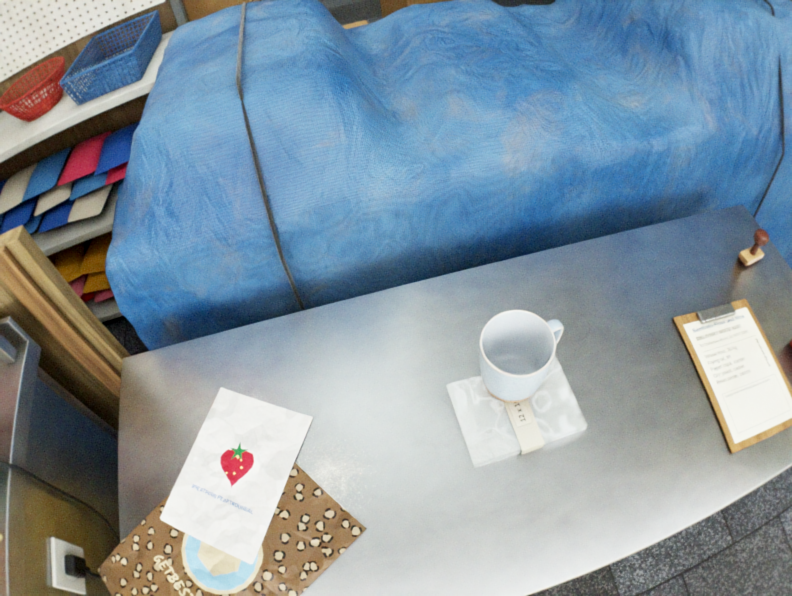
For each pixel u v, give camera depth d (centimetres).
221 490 63.6
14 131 114.0
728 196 100.6
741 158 90.2
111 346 88.3
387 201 81.7
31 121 114.8
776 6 76.0
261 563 57.5
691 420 62.3
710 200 99.4
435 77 88.7
